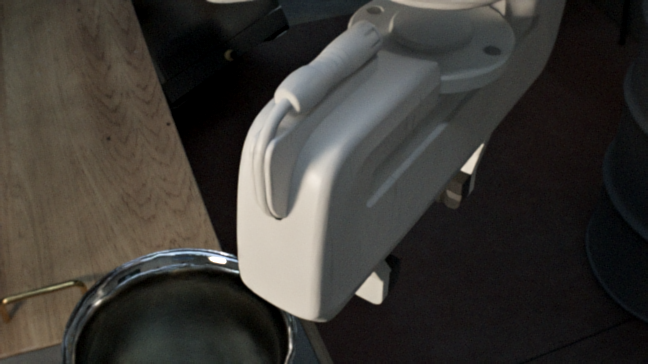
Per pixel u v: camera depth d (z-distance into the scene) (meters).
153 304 0.763
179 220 1.113
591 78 2.955
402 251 2.314
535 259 2.279
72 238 1.088
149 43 2.382
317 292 0.258
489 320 2.119
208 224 1.107
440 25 0.294
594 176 2.542
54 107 1.316
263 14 2.624
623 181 2.003
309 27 3.230
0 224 1.108
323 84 0.233
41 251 1.069
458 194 0.380
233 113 2.810
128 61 1.413
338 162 0.235
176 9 2.429
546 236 2.347
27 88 1.360
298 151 0.238
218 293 0.762
